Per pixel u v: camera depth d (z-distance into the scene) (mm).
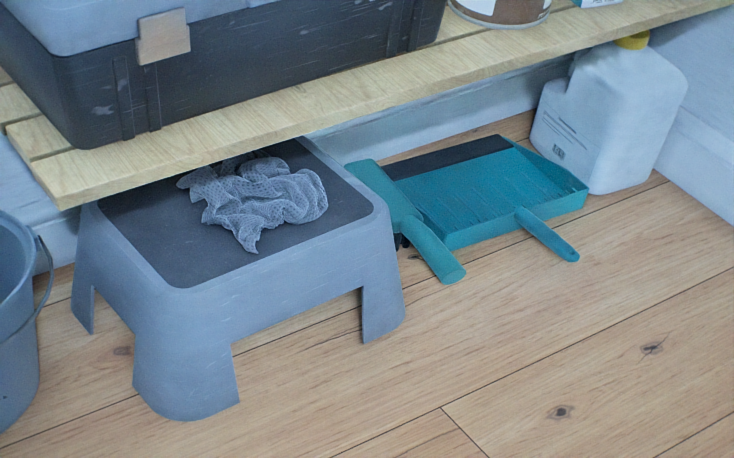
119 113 855
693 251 1474
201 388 1158
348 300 1354
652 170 1607
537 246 1458
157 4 796
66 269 1358
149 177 875
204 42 855
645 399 1264
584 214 1517
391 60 1015
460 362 1289
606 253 1457
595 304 1381
